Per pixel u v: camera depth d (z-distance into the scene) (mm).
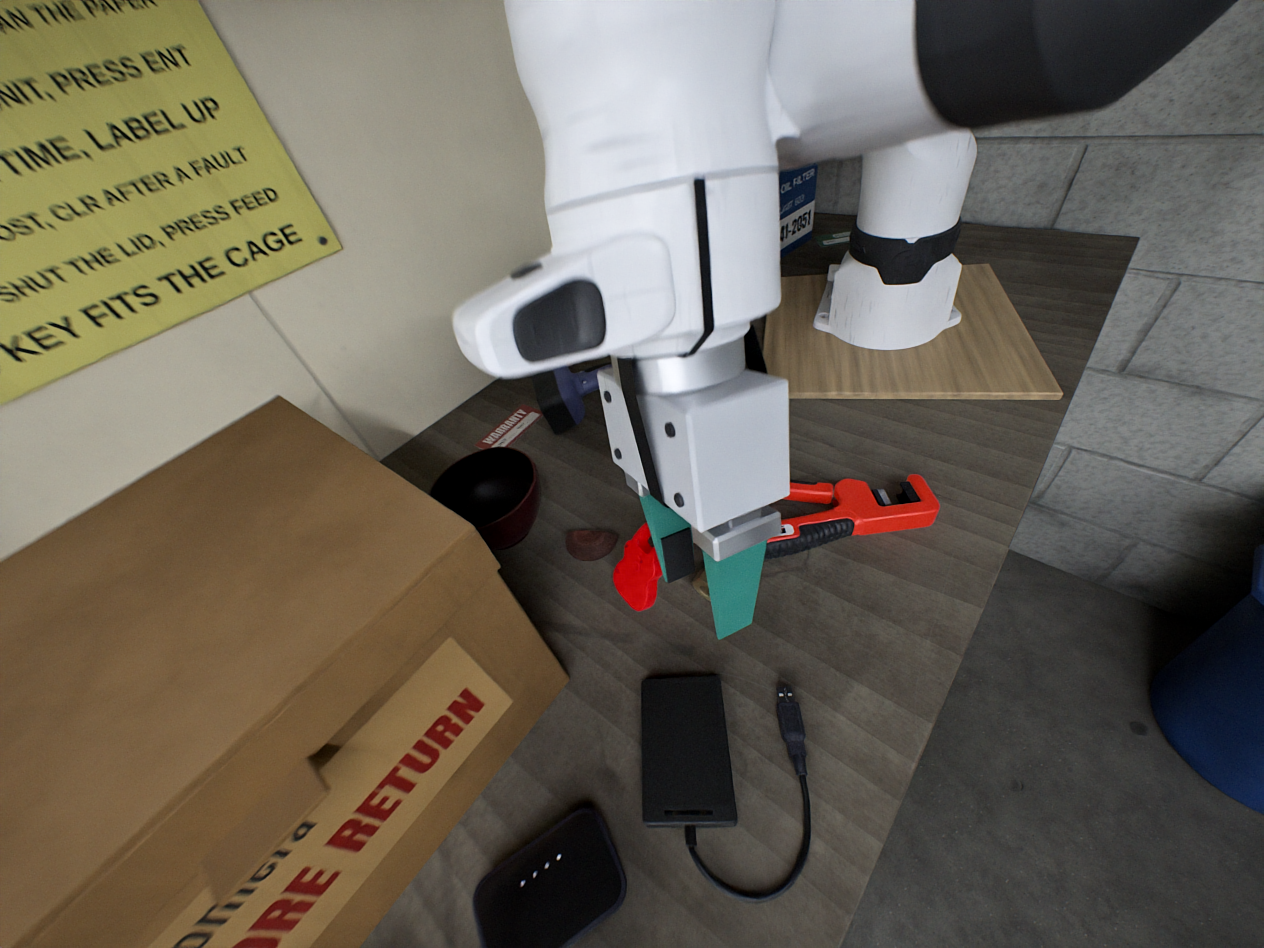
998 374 575
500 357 151
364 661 237
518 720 380
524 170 704
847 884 301
